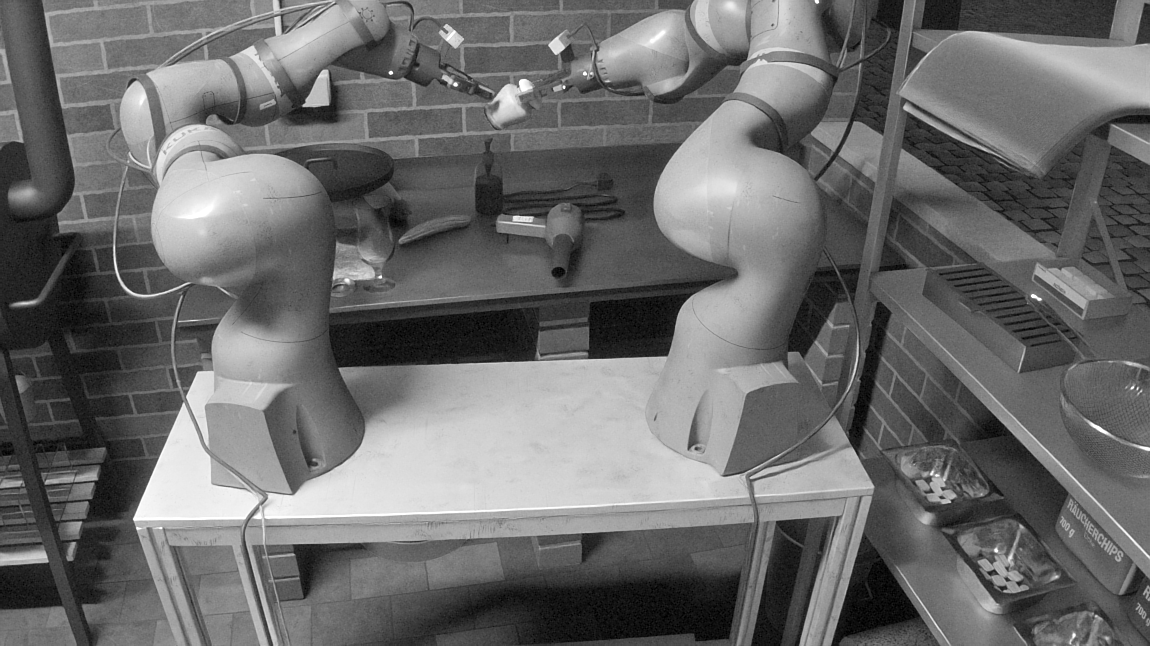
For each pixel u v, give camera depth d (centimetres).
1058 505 156.1
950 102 107.6
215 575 228.7
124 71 204.8
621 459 134.7
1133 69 110.0
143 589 222.3
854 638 173.0
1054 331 122.2
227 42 207.8
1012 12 1057.2
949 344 127.0
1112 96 91.0
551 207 227.2
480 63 225.3
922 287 142.4
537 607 225.0
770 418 128.7
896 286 142.4
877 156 231.0
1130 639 127.7
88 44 199.4
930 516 149.7
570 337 202.5
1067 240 154.2
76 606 197.9
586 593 229.7
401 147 231.3
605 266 199.2
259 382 122.1
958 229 192.0
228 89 146.4
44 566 226.0
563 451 136.0
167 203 110.2
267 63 150.3
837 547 135.5
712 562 240.3
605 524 127.9
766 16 131.5
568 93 234.5
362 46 159.8
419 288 188.1
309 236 117.4
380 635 214.8
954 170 520.2
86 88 204.3
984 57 107.1
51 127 167.2
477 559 239.1
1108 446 106.1
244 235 110.8
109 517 245.0
